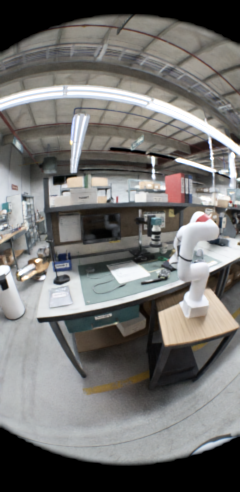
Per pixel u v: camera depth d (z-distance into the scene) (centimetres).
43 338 115.2
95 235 111.8
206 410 33.4
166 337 51.9
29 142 325.8
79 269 99.2
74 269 99.6
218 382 57.4
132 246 146.0
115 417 41.5
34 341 107.3
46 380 65.7
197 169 793.3
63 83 122.5
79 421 32.6
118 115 274.9
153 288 75.4
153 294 70.6
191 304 62.4
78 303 63.1
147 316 139.3
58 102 178.7
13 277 237.2
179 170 885.2
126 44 47.2
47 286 75.4
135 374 85.2
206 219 55.7
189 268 55.7
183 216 168.3
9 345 88.4
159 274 85.3
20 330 116.2
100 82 141.8
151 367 81.5
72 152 342.8
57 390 58.8
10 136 228.8
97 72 96.4
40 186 600.4
